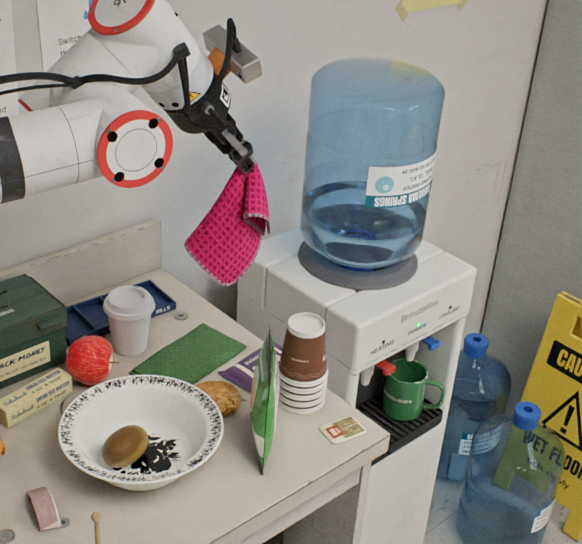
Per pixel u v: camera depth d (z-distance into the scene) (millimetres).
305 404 1485
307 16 1844
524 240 2646
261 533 1389
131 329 1557
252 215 1238
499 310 2795
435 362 1928
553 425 2500
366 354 1661
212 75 1089
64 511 1292
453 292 1771
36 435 1416
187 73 1033
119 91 945
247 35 1763
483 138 2444
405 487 1985
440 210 2453
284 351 1462
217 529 1281
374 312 1647
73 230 1686
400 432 1879
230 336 1656
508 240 2688
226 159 1863
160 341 1632
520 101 2486
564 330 2433
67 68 990
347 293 1695
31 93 994
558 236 2556
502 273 2742
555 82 2416
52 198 1626
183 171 1801
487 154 2489
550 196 2535
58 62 1002
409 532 2092
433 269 1780
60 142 888
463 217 2543
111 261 1741
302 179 2040
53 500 1272
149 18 980
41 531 1260
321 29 1885
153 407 1434
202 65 1068
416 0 2036
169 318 1691
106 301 1567
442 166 2374
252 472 1377
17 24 1446
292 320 1464
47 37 1488
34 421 1441
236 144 1144
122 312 1538
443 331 1883
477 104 2360
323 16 1873
